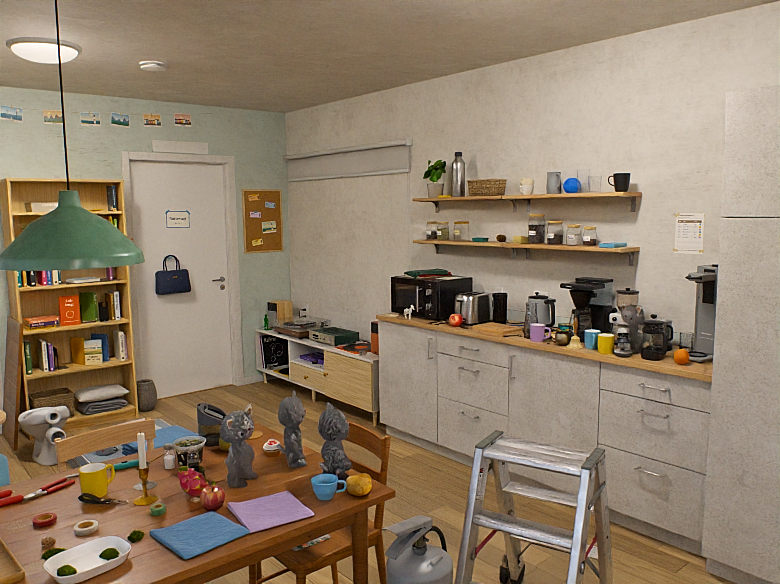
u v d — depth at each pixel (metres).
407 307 4.473
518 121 4.092
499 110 4.199
